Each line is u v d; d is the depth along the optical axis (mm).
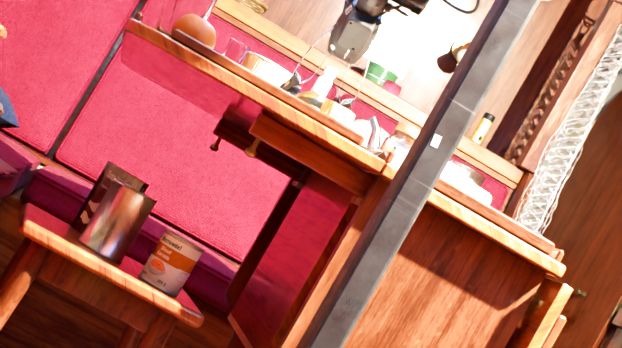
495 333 1792
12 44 3280
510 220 1751
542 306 1783
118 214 1875
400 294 1771
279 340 1889
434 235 1776
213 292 2784
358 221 1760
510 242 1750
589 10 4006
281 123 1789
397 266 1769
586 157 4683
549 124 3628
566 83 3637
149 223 2861
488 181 3578
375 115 3527
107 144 3299
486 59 1353
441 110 1350
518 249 1752
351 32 1903
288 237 2239
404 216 1346
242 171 3380
